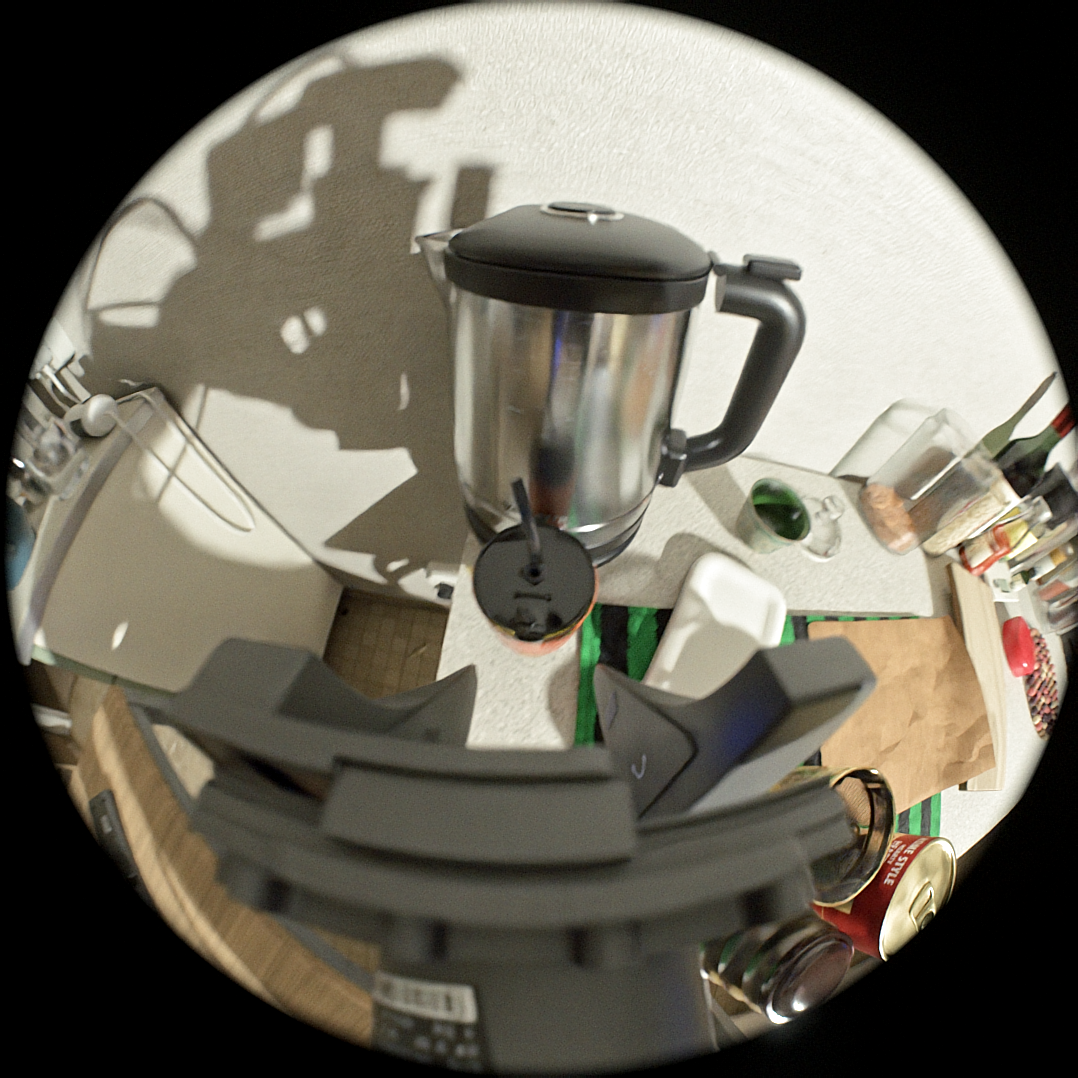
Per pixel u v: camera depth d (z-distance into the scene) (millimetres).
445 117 116
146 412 271
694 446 218
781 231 156
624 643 244
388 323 264
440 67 82
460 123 121
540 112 115
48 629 133
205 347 258
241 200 134
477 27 58
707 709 53
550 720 219
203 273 181
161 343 235
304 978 86
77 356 193
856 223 126
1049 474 166
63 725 477
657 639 246
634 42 65
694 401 312
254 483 508
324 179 141
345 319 257
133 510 277
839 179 105
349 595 999
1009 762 139
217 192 118
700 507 314
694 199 155
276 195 141
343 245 194
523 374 134
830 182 110
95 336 183
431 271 146
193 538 399
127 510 266
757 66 58
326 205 161
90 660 192
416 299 244
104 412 212
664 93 94
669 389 151
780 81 62
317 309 244
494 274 104
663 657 226
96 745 134
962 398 201
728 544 295
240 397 332
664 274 99
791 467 353
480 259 102
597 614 254
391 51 65
